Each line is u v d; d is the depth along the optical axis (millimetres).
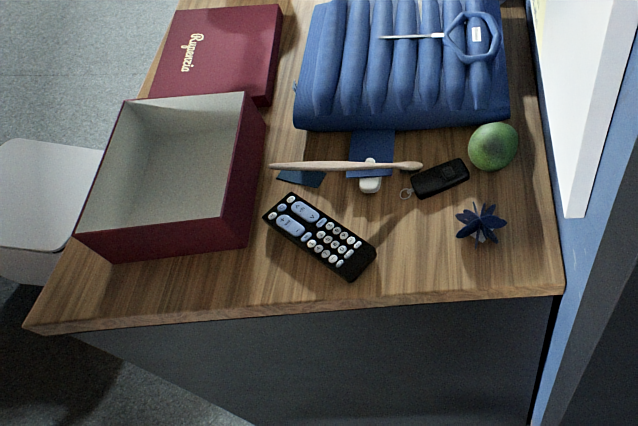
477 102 734
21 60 2122
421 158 747
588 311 480
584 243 520
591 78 362
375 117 730
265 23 874
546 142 757
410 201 705
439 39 791
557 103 513
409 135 771
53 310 622
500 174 731
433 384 968
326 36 783
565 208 498
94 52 2156
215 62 820
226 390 893
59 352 1484
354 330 714
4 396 1430
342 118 729
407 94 733
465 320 715
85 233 594
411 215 692
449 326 730
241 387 886
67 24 2248
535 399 1180
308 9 934
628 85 346
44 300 629
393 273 645
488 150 672
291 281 640
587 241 505
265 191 714
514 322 735
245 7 896
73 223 1346
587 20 367
